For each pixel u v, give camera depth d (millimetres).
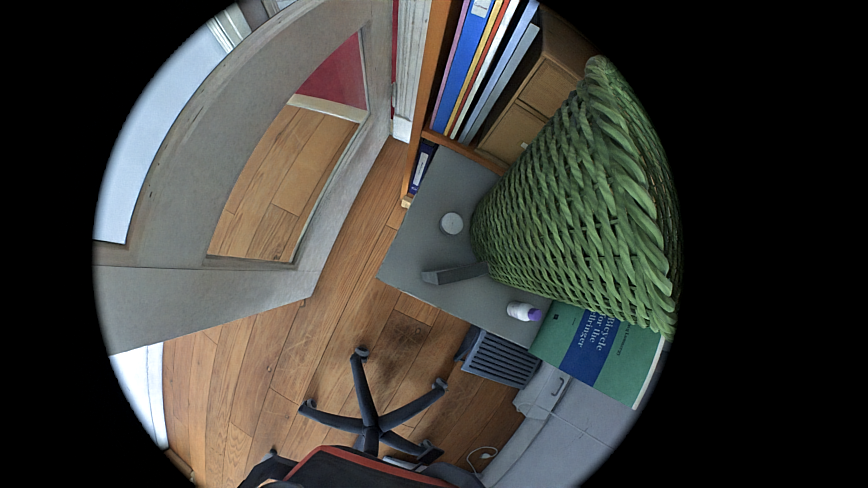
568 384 630
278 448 731
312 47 200
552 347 273
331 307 787
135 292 114
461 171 350
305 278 644
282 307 787
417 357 773
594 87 52
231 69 125
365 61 367
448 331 780
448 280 228
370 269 797
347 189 673
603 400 416
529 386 713
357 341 778
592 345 196
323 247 696
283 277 487
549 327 305
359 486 255
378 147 774
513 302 322
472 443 738
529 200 149
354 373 655
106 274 75
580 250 102
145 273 126
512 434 737
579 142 80
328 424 618
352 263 799
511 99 211
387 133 791
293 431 743
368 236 806
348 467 261
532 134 246
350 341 778
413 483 261
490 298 334
